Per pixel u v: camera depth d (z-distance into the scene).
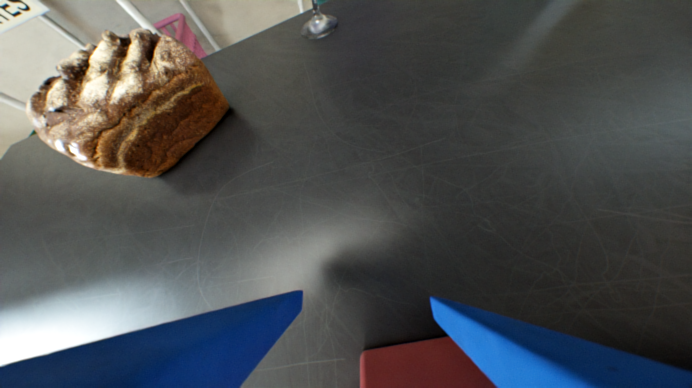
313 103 0.211
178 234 0.173
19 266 0.201
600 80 0.148
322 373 0.108
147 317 0.145
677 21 0.156
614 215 0.110
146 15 0.600
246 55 0.295
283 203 0.163
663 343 0.086
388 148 0.164
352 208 0.147
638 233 0.104
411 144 0.161
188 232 0.172
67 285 0.176
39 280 0.186
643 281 0.096
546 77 0.160
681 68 0.138
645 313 0.091
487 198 0.129
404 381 0.076
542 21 0.189
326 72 0.231
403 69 0.203
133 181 0.221
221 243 0.159
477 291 0.109
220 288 0.143
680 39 0.148
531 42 0.180
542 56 0.170
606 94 0.142
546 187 0.124
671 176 0.112
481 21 0.209
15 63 0.600
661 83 0.137
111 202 0.213
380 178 0.153
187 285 0.150
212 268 0.151
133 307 0.152
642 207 0.109
